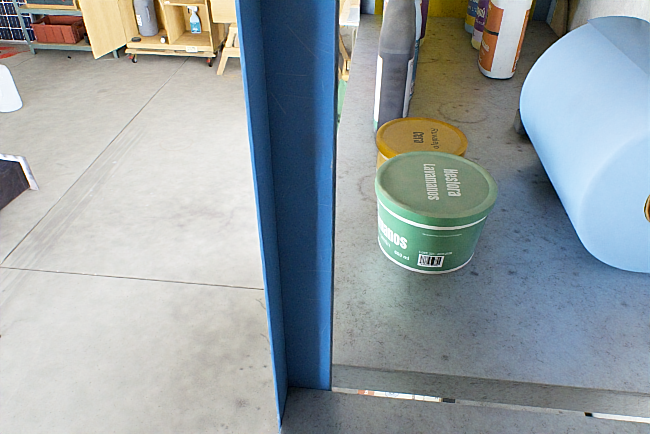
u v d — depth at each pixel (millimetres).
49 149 3357
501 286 482
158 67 4520
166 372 1989
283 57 230
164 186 3021
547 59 584
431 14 1217
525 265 505
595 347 425
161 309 2249
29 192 2960
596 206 454
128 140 3462
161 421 1825
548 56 585
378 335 434
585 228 470
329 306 332
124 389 1928
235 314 2230
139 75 4371
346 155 673
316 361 371
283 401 375
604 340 431
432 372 405
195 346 2090
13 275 2412
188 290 2343
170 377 1971
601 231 471
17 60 4628
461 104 801
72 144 3412
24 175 2914
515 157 672
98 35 4140
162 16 4724
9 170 2799
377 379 417
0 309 2242
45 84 4203
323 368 375
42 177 3088
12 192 2846
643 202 448
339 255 515
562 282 486
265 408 1869
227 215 2800
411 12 634
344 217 565
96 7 4057
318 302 331
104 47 4230
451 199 463
